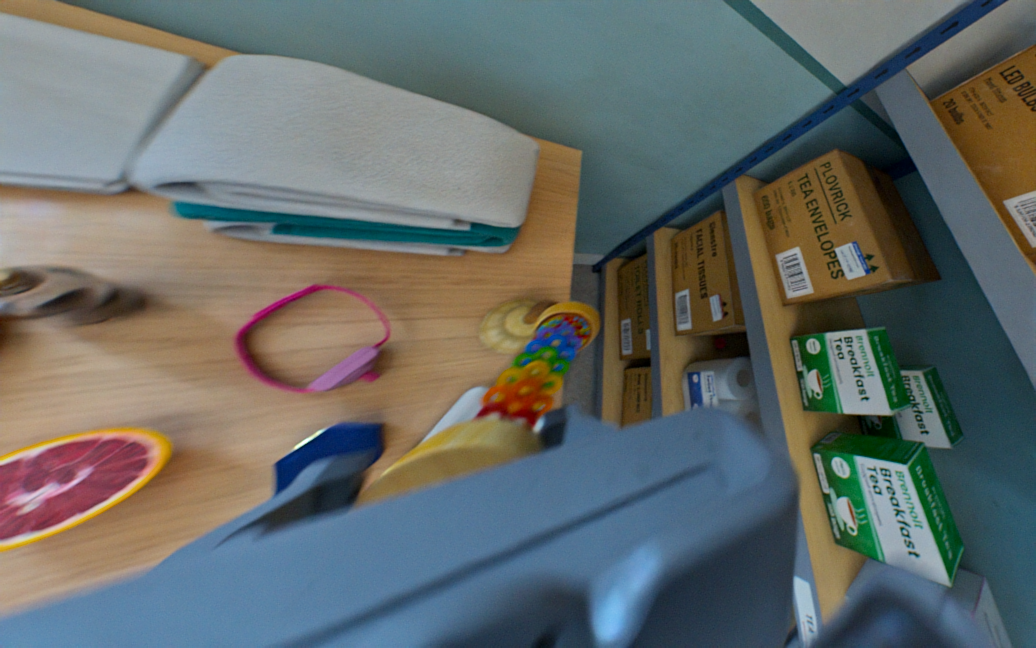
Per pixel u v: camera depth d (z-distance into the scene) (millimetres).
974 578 517
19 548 193
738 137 652
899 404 470
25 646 53
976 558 599
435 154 313
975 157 449
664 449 116
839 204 574
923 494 409
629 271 1165
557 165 549
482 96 472
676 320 874
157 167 210
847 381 500
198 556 70
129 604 60
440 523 81
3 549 178
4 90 247
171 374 248
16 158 238
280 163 238
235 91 245
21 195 240
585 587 68
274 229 278
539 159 532
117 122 273
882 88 488
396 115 305
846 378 502
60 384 221
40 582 193
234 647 55
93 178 254
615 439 120
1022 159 407
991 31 483
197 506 232
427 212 300
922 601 60
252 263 296
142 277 258
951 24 427
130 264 257
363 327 323
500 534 79
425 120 320
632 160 680
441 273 382
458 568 71
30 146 244
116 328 242
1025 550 556
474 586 69
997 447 608
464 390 351
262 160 232
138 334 246
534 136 569
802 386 557
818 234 597
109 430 210
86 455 202
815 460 507
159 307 257
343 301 322
